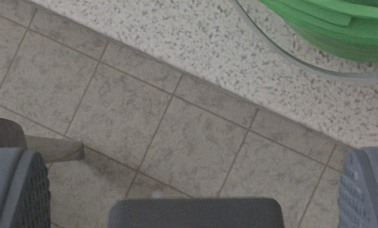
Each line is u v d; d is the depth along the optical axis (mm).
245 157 1414
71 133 1452
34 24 1475
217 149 1420
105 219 1433
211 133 1424
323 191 1395
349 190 216
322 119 495
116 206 142
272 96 500
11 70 1473
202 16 509
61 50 1466
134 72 1447
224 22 507
